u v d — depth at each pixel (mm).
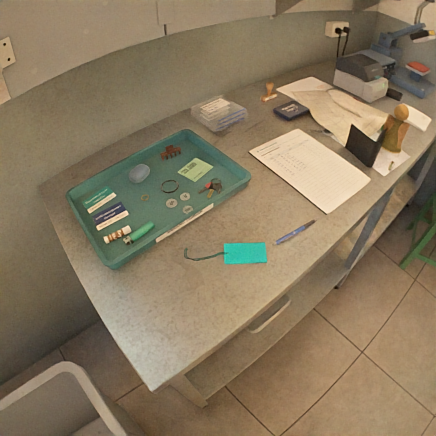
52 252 990
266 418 1153
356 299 1533
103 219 711
